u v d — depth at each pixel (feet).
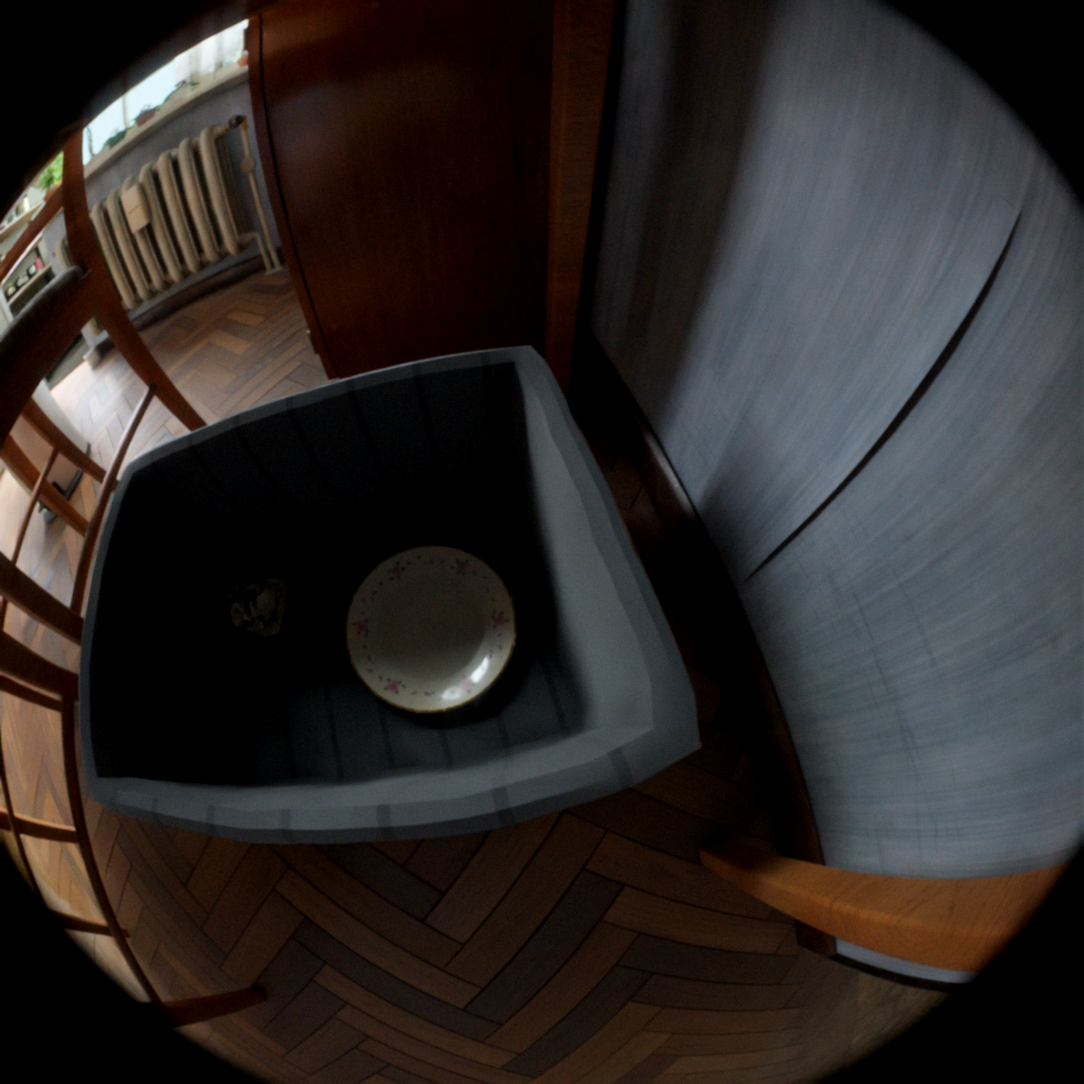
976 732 0.357
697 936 0.778
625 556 0.735
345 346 1.766
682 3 0.325
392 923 0.788
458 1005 0.585
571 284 1.366
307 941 0.655
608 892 0.915
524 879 0.941
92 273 0.543
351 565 1.441
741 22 0.268
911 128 0.183
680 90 0.665
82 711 0.406
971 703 0.389
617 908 0.876
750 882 0.642
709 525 1.393
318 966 0.587
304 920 0.716
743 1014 0.458
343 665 1.235
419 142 1.006
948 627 0.478
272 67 0.419
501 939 0.796
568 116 0.756
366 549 1.480
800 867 0.547
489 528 1.558
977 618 0.405
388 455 1.227
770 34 0.247
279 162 0.843
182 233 2.215
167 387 1.306
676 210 1.021
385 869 0.913
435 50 0.631
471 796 0.516
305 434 1.033
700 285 1.070
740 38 0.327
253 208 2.776
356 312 1.625
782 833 0.946
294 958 0.579
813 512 0.868
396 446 1.203
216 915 0.582
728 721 1.253
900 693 0.598
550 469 0.972
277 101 0.585
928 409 0.477
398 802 0.505
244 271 3.404
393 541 1.505
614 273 1.612
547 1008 0.600
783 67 0.318
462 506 1.574
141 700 0.651
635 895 0.904
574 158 0.901
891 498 0.617
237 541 1.300
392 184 1.140
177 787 0.546
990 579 0.377
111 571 0.673
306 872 0.845
